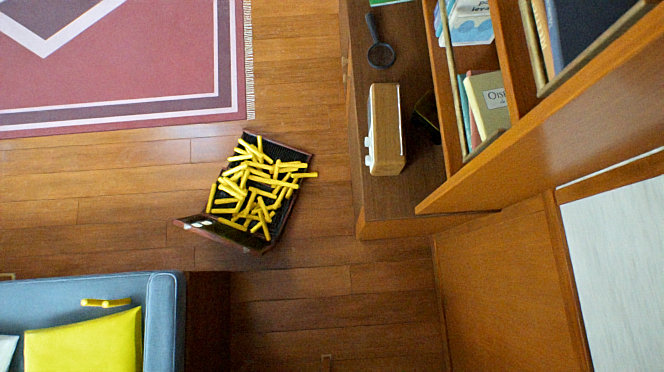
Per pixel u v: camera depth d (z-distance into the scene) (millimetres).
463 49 809
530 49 397
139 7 2113
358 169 1242
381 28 1164
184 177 1881
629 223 589
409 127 1086
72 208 1848
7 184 1879
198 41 2059
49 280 1362
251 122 1949
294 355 1683
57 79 2010
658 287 544
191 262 1782
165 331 1150
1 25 2091
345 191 1859
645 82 315
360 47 1149
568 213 741
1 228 1826
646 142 490
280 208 1792
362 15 1176
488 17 724
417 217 1026
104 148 1920
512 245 985
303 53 2042
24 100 1982
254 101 1977
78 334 1212
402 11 1178
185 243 1804
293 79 2006
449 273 1559
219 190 1813
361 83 1120
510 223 988
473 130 716
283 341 1697
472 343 1339
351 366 1671
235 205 1795
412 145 1073
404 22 1169
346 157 1901
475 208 985
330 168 1888
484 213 1035
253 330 1709
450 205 905
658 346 550
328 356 1673
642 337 579
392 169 976
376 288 1749
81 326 1231
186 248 1798
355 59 1139
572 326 734
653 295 553
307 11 2105
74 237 1814
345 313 1724
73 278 1365
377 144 939
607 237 639
